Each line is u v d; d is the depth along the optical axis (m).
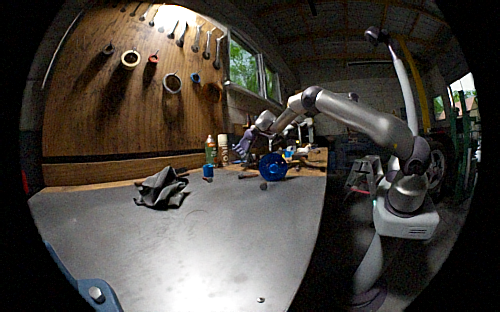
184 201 0.289
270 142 0.731
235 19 1.182
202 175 0.577
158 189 0.264
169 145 0.616
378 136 0.224
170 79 0.613
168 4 0.476
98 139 0.304
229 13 1.084
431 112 1.192
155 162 0.538
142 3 0.320
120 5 0.206
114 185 0.312
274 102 1.855
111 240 0.082
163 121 0.590
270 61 1.960
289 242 0.143
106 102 0.330
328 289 0.352
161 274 0.070
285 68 2.727
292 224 0.188
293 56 3.376
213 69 0.895
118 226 0.122
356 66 3.041
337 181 2.575
